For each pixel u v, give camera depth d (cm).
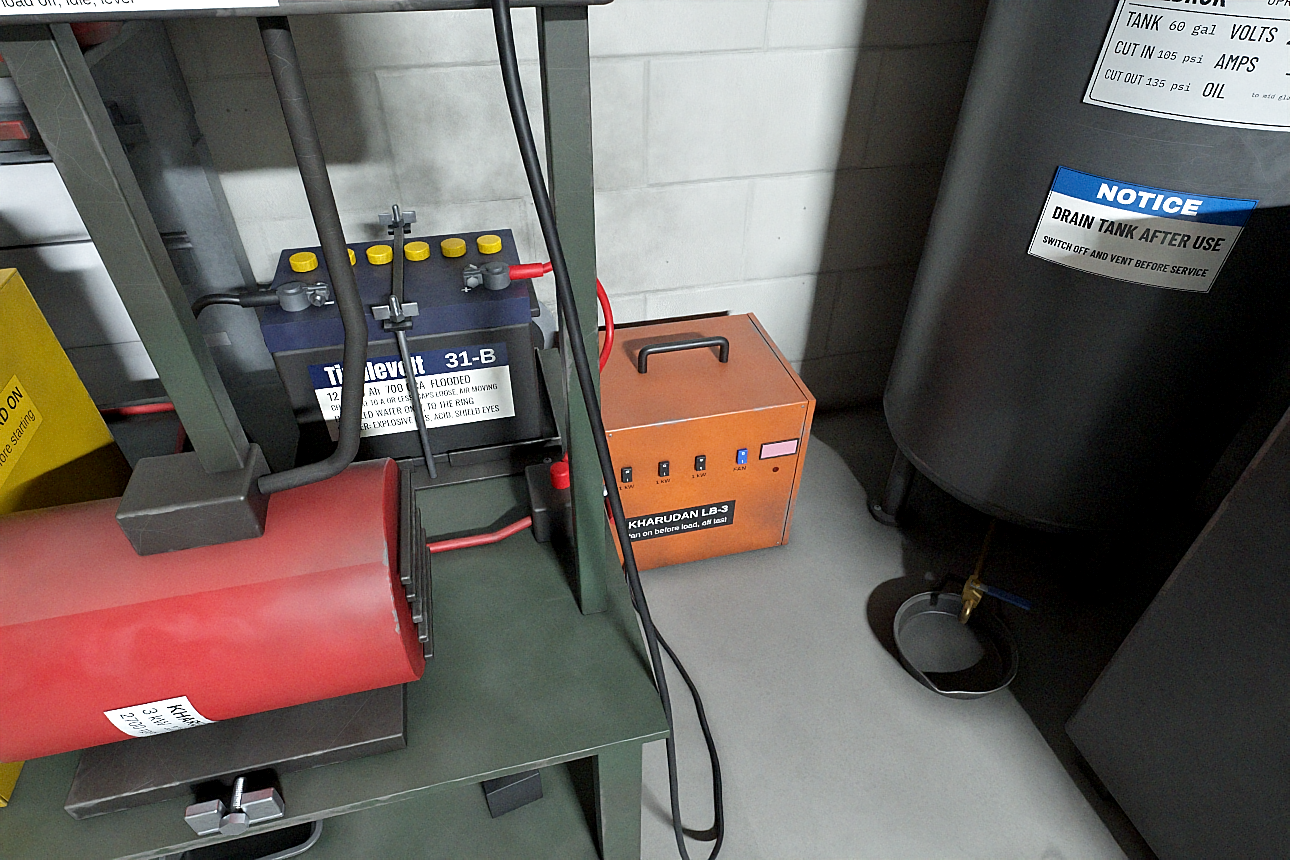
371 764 58.5
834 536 138.9
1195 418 96.8
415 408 77.5
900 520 140.7
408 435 83.0
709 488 121.8
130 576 48.9
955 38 123.0
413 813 83.4
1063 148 84.9
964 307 103.8
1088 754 99.5
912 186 138.6
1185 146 77.4
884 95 126.1
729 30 113.7
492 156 116.7
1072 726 101.7
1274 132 74.1
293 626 50.2
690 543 129.3
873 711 111.2
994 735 108.4
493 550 76.0
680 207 129.8
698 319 134.1
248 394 96.6
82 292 109.5
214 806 53.0
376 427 81.2
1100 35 77.9
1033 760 105.5
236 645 49.6
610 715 61.9
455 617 69.5
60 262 106.2
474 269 77.0
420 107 109.7
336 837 81.4
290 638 50.3
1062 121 84.0
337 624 50.8
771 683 114.7
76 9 31.1
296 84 37.0
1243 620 75.3
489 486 83.5
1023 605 113.8
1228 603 76.7
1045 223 89.6
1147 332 89.6
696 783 102.6
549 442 86.6
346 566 50.9
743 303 145.6
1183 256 83.2
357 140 110.5
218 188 101.9
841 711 111.2
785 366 122.5
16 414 63.7
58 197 101.1
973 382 106.4
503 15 32.6
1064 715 111.0
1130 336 90.5
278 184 111.6
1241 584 75.0
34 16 31.0
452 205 120.0
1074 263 89.2
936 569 132.9
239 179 109.9
